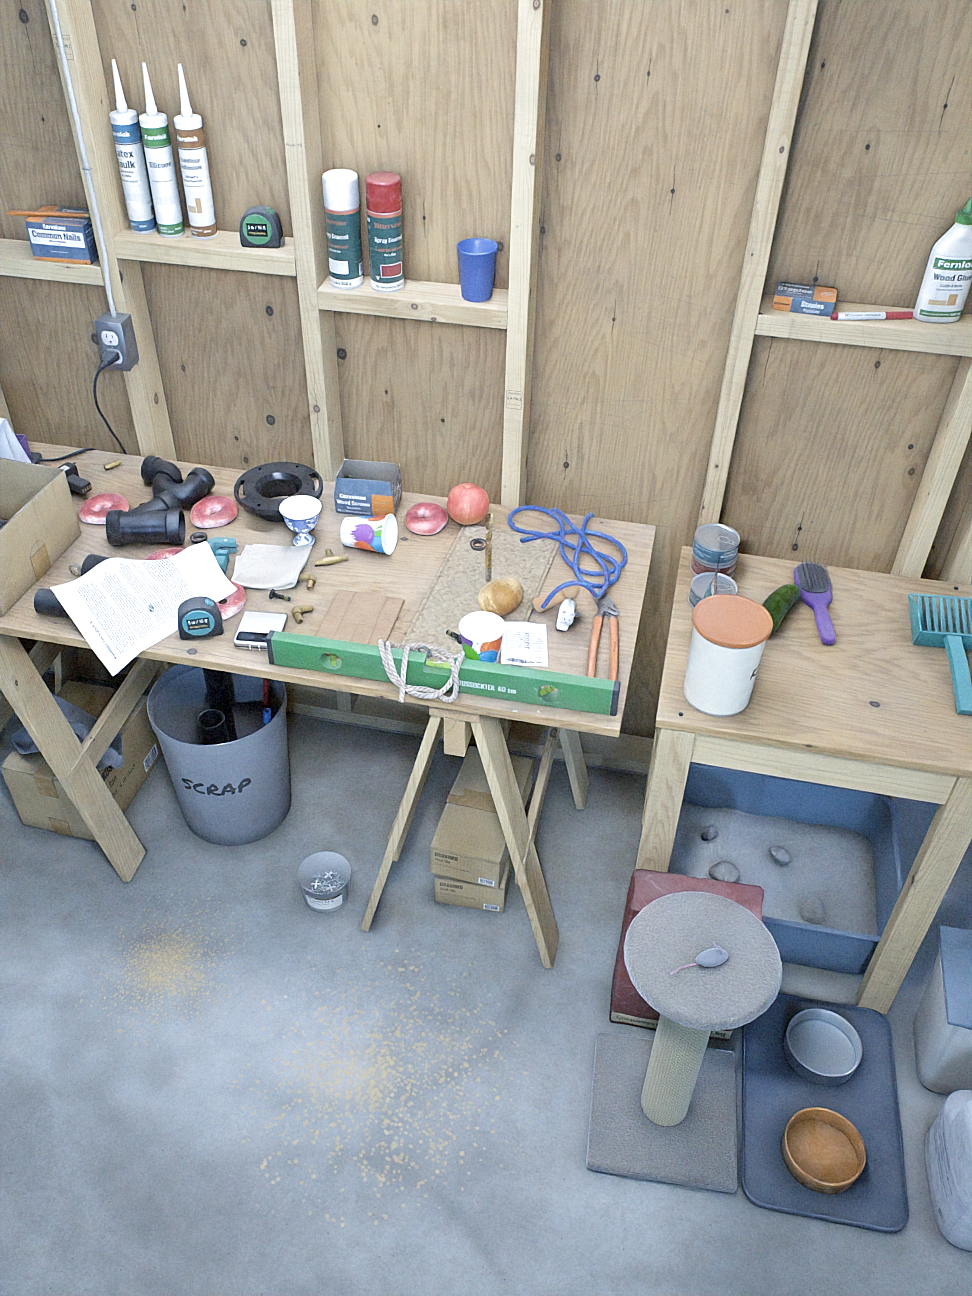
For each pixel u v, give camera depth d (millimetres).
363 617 2034
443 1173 2056
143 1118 2132
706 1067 2180
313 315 2171
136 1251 1956
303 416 2433
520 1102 2156
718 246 1995
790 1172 2047
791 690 1959
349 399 2378
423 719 2866
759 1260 1946
